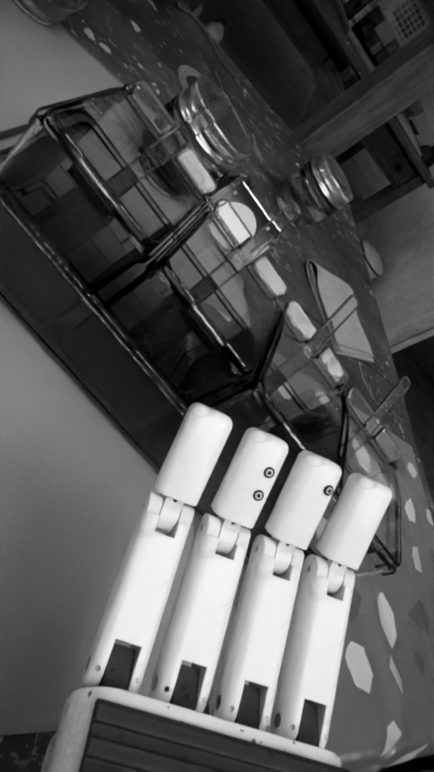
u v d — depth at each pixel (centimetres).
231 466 16.7
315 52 226.7
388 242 361.8
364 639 43.3
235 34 279.4
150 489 31.3
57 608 23.9
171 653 14.8
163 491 15.8
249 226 48.5
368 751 37.9
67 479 27.0
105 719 12.2
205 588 15.5
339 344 65.3
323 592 16.9
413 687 45.8
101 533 27.4
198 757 12.7
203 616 15.3
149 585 15.0
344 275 80.8
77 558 25.7
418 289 332.6
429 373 489.7
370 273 334.6
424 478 72.9
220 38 244.3
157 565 15.3
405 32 282.8
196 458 15.8
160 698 14.3
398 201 369.1
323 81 99.2
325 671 16.1
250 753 13.1
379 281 355.0
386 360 80.7
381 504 17.2
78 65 43.6
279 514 16.9
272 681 15.4
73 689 23.0
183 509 16.3
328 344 63.9
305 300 63.6
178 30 65.5
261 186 67.1
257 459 16.2
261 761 13.1
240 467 16.2
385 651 44.2
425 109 321.1
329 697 15.9
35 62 39.0
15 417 26.0
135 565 15.0
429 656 51.5
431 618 55.9
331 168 65.2
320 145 93.8
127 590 14.7
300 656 16.1
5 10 38.6
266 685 15.3
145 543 15.3
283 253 64.0
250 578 16.7
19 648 21.9
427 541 63.8
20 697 21.2
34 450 26.1
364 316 80.6
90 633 24.7
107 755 11.7
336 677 16.2
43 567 24.1
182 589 16.0
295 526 16.7
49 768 12.4
